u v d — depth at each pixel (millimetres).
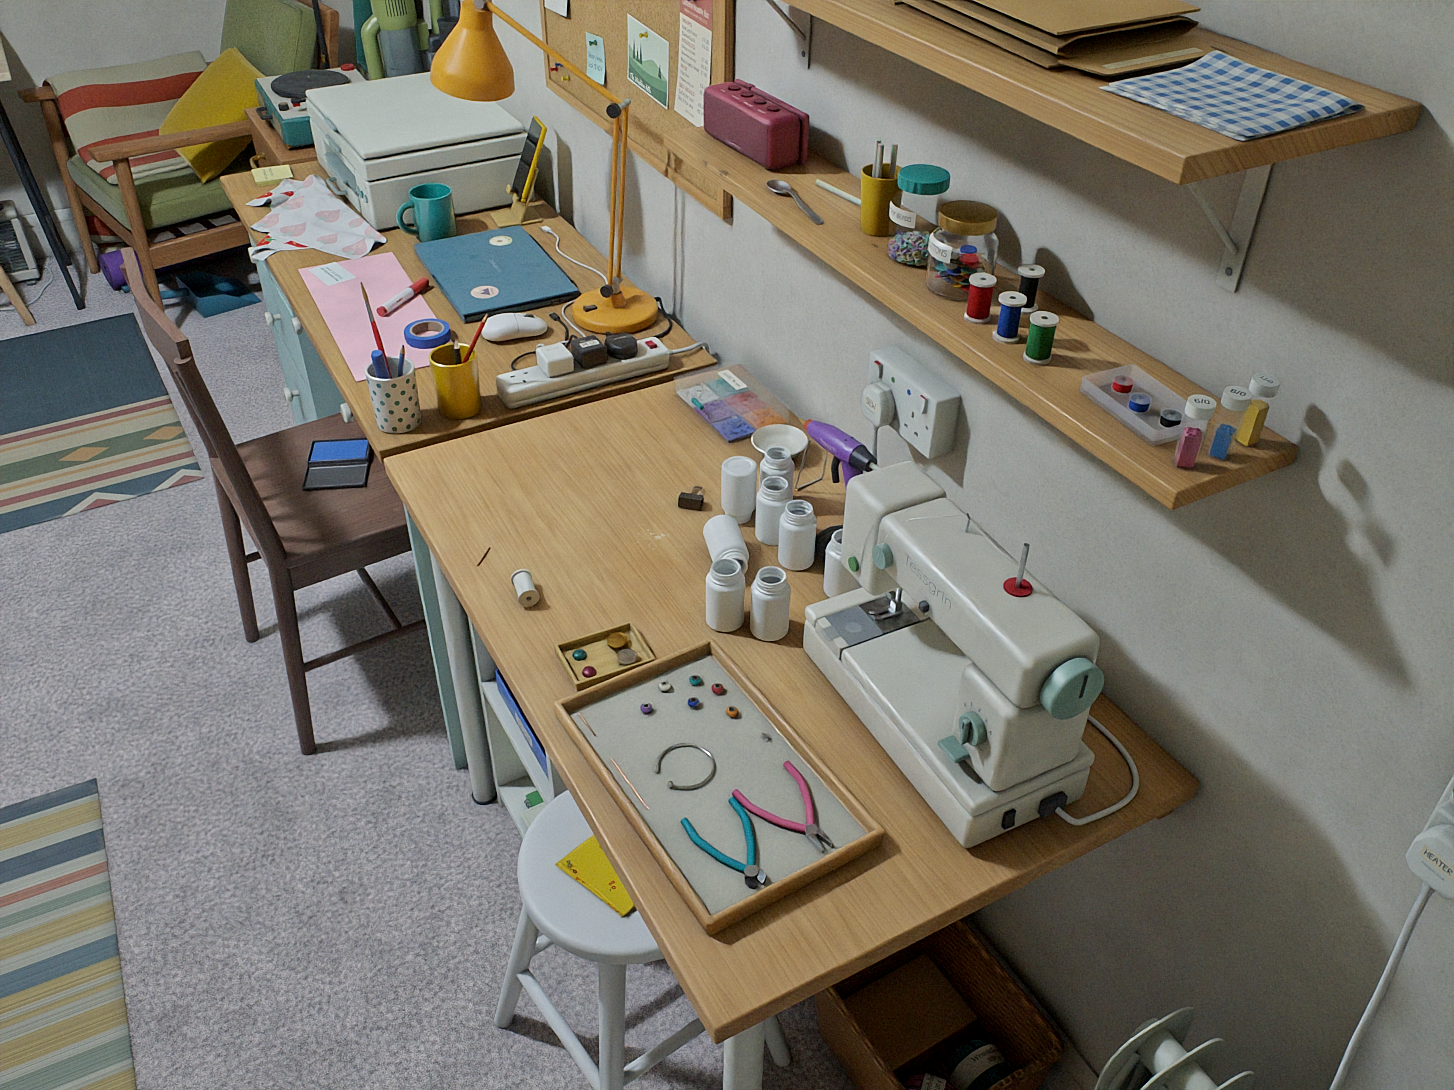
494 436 1823
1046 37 932
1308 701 1147
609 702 1380
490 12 1895
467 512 1672
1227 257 1075
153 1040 1839
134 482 2972
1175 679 1301
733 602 1457
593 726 1350
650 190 2121
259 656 2501
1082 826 1260
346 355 2002
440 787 2235
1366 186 944
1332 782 1150
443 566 1594
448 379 1811
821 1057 1834
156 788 2223
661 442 1817
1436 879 955
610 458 1781
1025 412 1392
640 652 1450
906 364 1548
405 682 2448
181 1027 1856
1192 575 1233
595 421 1860
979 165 1337
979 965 1801
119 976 1918
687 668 1425
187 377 1780
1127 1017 1569
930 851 1232
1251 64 952
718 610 1464
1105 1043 1634
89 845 2116
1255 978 1328
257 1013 1876
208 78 3521
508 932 1996
